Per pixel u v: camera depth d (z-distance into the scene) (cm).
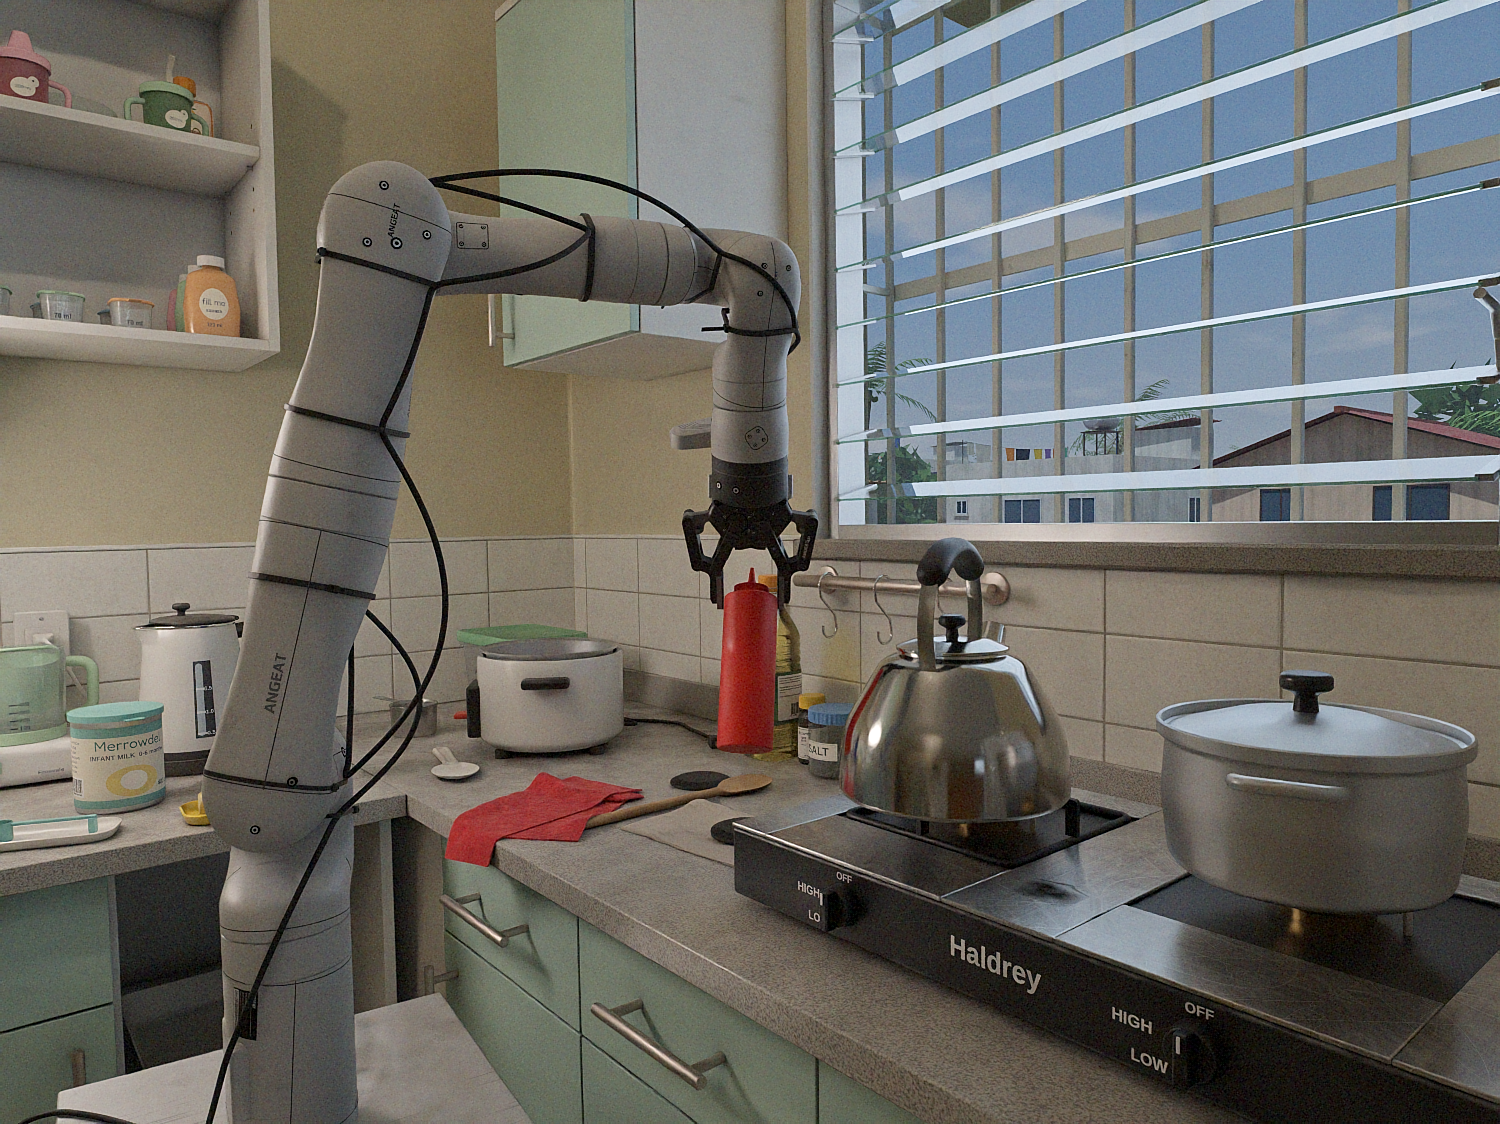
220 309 148.3
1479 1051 50.2
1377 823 57.1
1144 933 65.2
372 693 186.7
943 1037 67.4
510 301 166.5
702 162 145.8
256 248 152.6
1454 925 66.5
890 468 173.6
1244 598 104.6
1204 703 74.3
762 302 86.1
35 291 151.4
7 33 148.2
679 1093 91.1
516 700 146.3
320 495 70.3
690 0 143.6
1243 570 102.7
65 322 133.0
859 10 153.9
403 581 189.8
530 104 158.4
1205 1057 55.7
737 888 90.6
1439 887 58.4
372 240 70.0
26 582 152.2
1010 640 127.6
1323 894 58.3
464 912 117.2
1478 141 107.2
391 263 70.7
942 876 76.2
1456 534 92.3
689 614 181.6
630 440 194.6
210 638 144.4
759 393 90.8
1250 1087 55.2
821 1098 76.1
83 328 134.3
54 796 131.0
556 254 74.7
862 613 147.9
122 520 160.3
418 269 71.8
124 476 160.3
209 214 166.4
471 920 115.3
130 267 159.3
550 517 209.7
